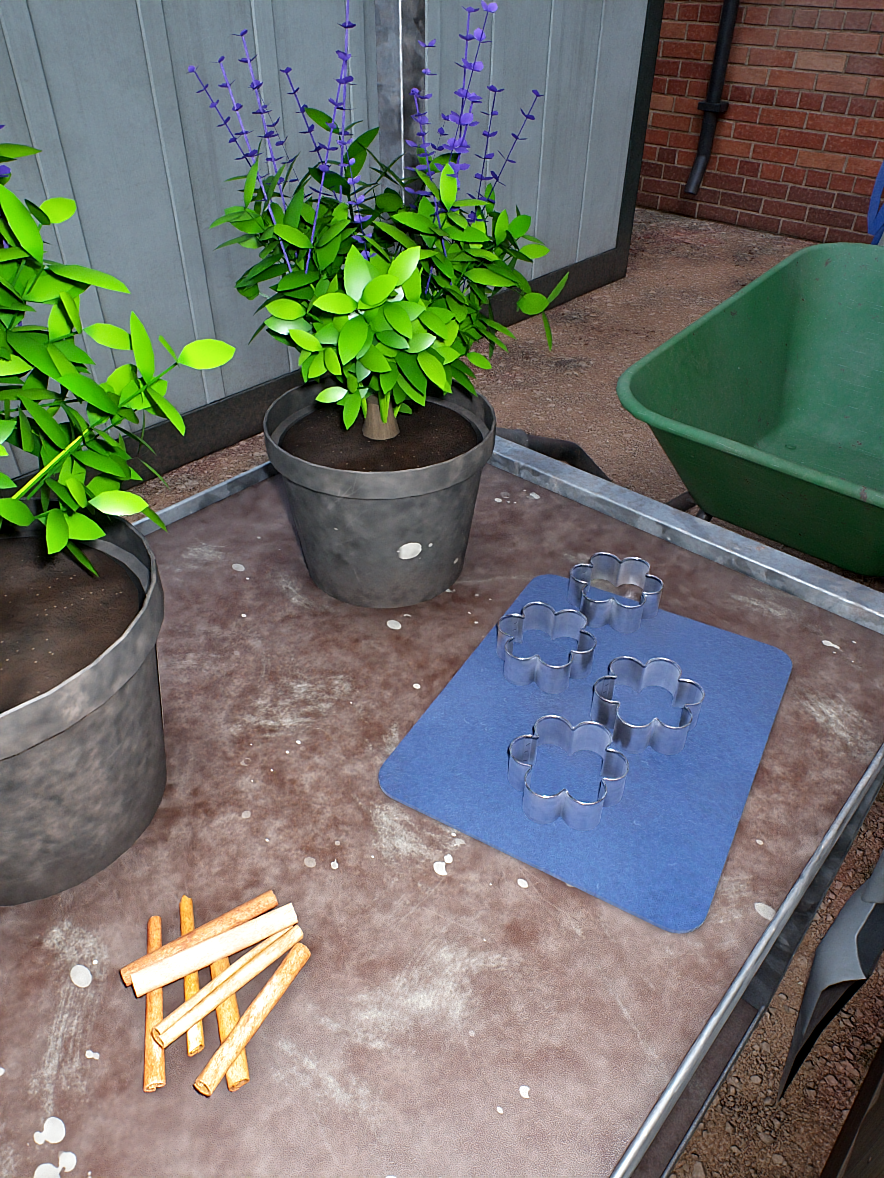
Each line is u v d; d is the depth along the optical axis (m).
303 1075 0.374
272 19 1.920
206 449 2.290
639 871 0.454
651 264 3.724
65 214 0.338
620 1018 0.395
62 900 0.441
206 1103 0.365
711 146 4.096
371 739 0.532
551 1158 0.349
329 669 0.584
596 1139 0.355
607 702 0.524
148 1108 0.363
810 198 3.947
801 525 1.308
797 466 1.159
